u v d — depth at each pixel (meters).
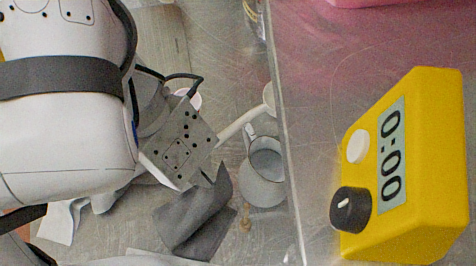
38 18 0.273
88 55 0.286
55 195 0.315
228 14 0.875
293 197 0.286
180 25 0.837
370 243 0.241
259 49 0.861
